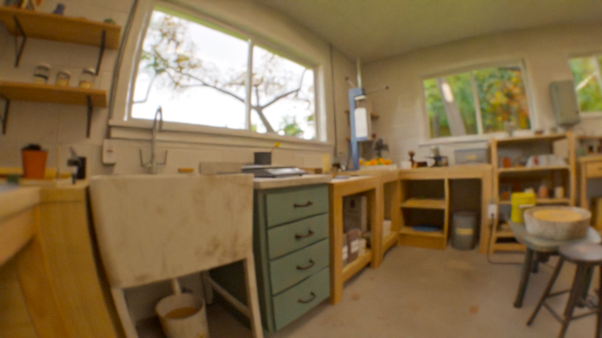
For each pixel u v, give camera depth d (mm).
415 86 2573
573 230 586
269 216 870
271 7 1789
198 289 1159
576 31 1115
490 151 1992
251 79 1668
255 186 859
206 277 1121
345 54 2802
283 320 869
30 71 483
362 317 1036
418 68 2552
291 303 919
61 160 651
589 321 356
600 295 305
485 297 951
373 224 1684
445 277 1326
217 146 1373
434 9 1714
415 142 2600
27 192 216
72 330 262
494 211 1476
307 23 2099
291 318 908
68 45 632
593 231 553
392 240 1993
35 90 444
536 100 1595
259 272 858
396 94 2767
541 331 492
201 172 1256
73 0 591
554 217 751
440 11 1727
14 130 442
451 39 2198
